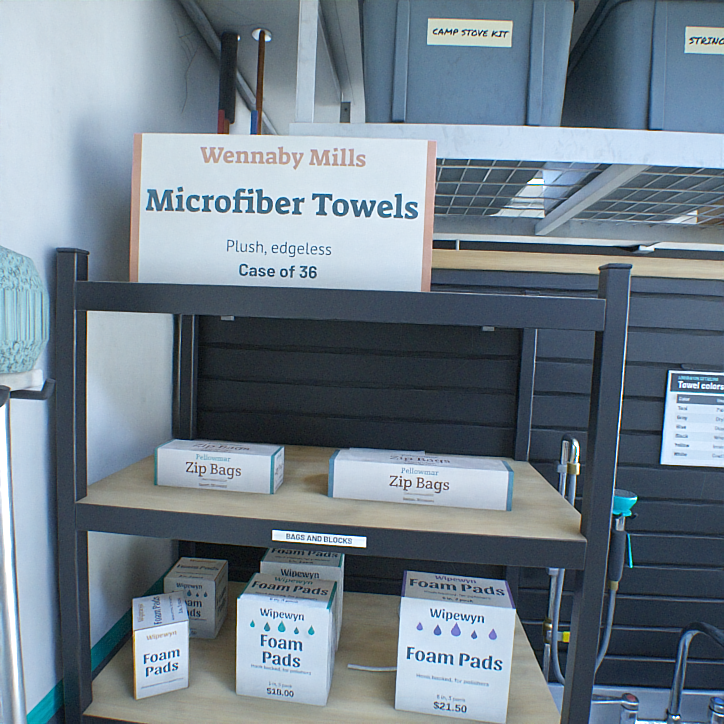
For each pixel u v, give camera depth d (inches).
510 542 24.57
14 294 18.75
